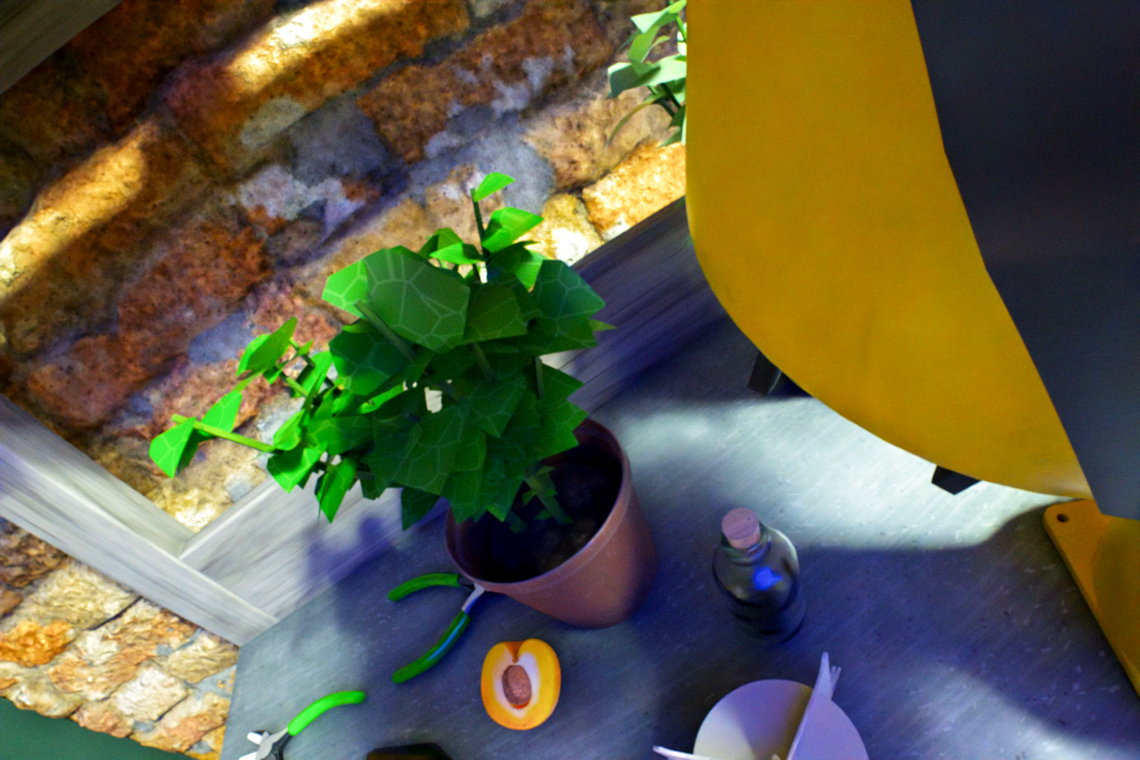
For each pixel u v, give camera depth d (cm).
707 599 26.2
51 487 29.0
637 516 25.0
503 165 39.2
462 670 29.8
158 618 46.4
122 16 24.4
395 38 31.4
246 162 32.0
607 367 42.6
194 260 33.3
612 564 23.1
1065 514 19.0
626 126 41.3
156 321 34.2
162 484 41.2
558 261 16.0
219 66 28.0
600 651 26.8
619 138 41.7
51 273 29.3
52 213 27.9
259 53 28.7
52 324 31.8
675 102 24.1
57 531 30.4
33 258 28.4
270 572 39.6
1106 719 13.9
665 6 38.1
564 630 29.0
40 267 28.9
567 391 18.4
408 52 32.4
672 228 38.4
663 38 25.5
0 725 41.3
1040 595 17.8
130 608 45.3
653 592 28.2
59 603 40.7
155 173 29.7
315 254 38.2
